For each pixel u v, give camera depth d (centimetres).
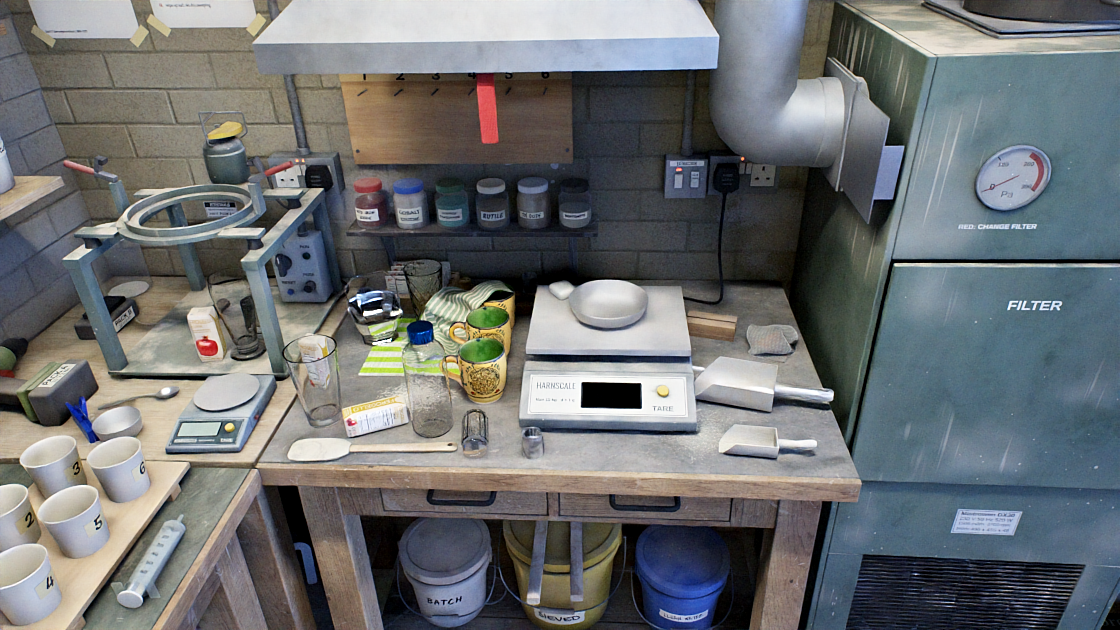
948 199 110.3
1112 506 136.9
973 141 105.8
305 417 135.0
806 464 120.5
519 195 160.3
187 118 164.8
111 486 112.1
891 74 113.6
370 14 100.8
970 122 104.6
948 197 110.1
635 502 129.1
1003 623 154.9
